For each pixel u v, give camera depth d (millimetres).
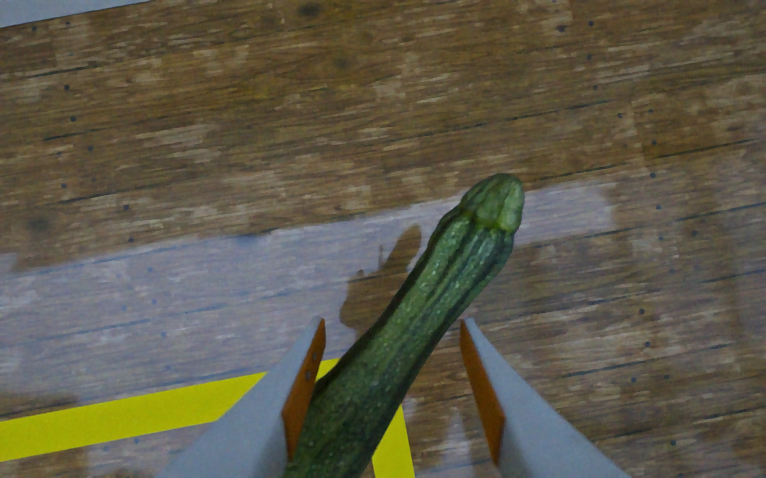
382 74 287
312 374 111
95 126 284
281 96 286
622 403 278
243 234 282
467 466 276
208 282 280
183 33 287
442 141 285
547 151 285
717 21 290
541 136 286
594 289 281
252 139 284
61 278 280
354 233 282
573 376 279
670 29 289
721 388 279
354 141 285
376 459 276
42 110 285
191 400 277
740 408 279
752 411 279
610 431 278
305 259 281
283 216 282
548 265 282
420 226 283
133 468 275
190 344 279
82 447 275
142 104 285
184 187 283
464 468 276
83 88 285
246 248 281
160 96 285
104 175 283
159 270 280
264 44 287
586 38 289
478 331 119
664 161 285
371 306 280
